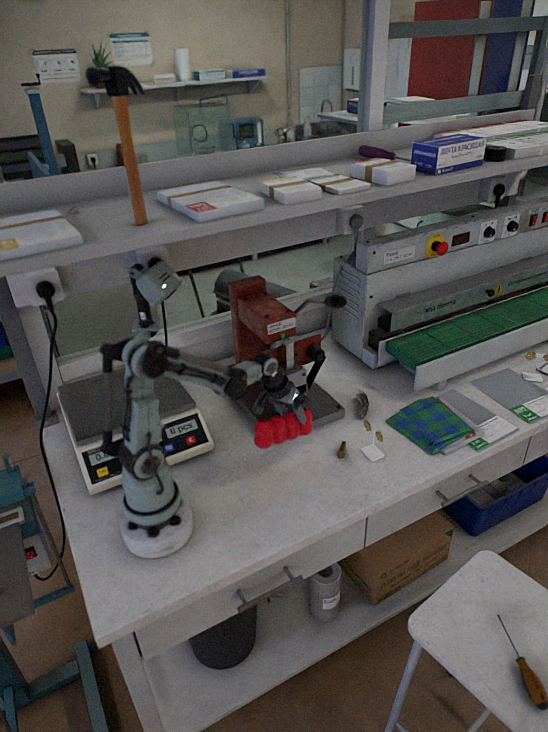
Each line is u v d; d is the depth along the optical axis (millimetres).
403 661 1679
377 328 1553
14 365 2820
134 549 1026
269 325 1286
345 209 1498
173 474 1226
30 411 2885
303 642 1540
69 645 1764
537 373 1519
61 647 1759
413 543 1627
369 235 1725
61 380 1440
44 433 1372
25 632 1809
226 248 1415
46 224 1013
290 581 1093
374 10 1387
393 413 1387
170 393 1321
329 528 1087
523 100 1745
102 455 1190
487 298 1628
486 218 1565
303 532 1071
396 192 1216
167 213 1099
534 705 1011
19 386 3098
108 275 1294
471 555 1769
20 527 1157
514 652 1097
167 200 1140
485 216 1575
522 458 1438
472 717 1536
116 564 1023
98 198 1222
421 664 1669
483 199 1764
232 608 1104
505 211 1609
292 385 1166
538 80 1709
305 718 1551
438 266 1559
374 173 1238
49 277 1184
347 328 1605
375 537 1253
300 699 1595
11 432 2737
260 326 1310
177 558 1029
